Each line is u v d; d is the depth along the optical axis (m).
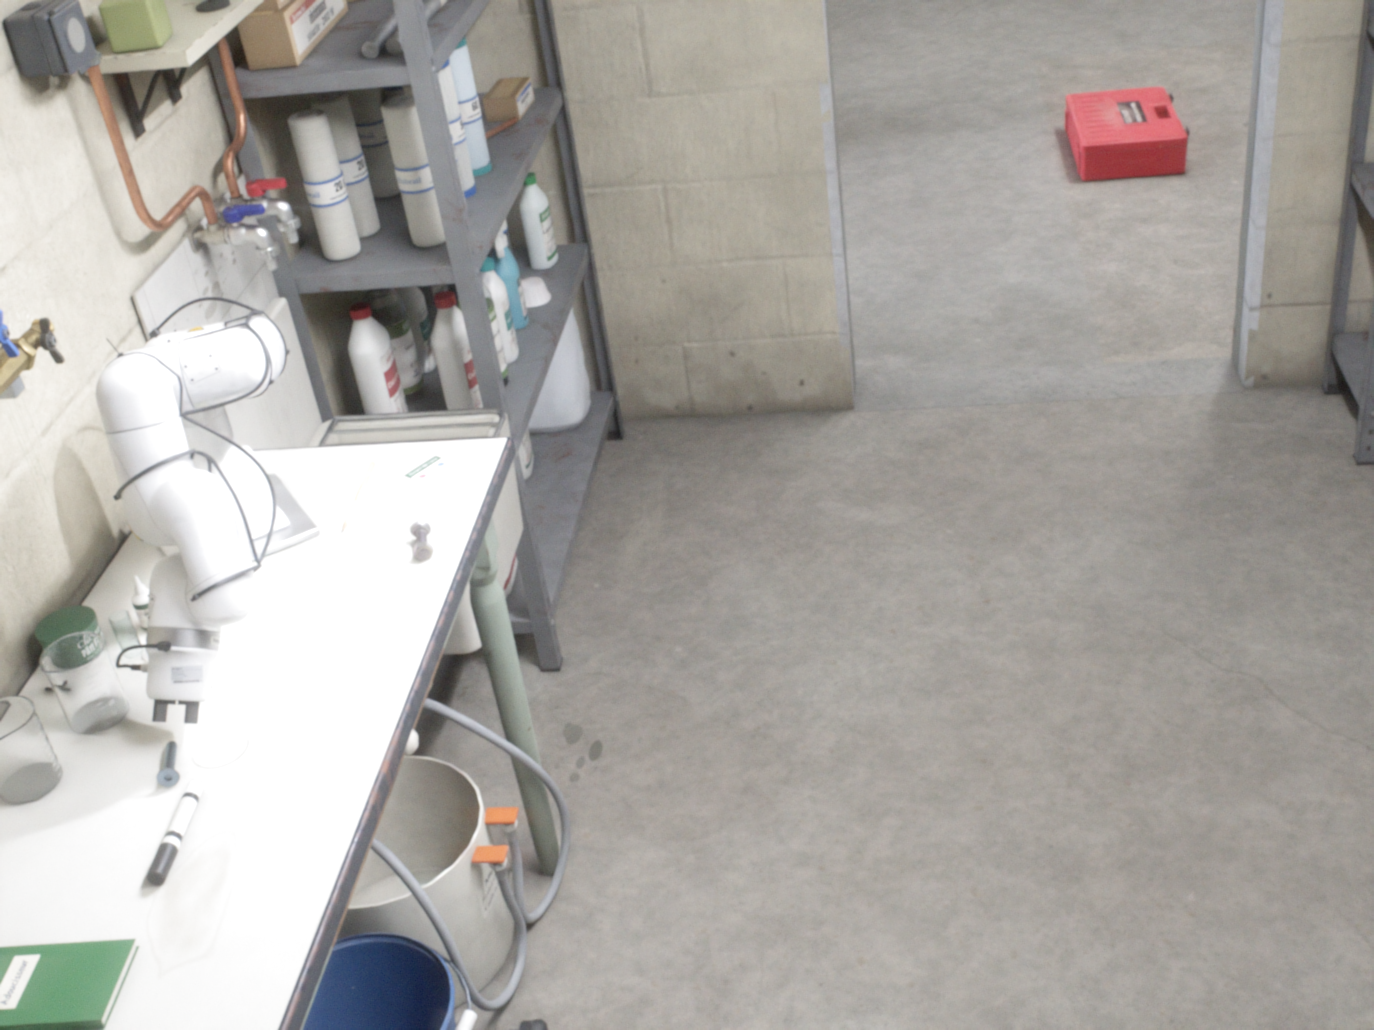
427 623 1.899
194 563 1.680
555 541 3.249
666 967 2.442
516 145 3.083
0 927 1.558
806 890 2.540
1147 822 2.577
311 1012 2.234
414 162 2.622
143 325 2.226
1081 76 5.525
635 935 2.503
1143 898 2.447
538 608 3.004
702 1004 2.375
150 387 1.681
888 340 4.064
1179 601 3.043
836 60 5.977
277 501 2.155
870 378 3.907
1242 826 2.546
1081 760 2.713
